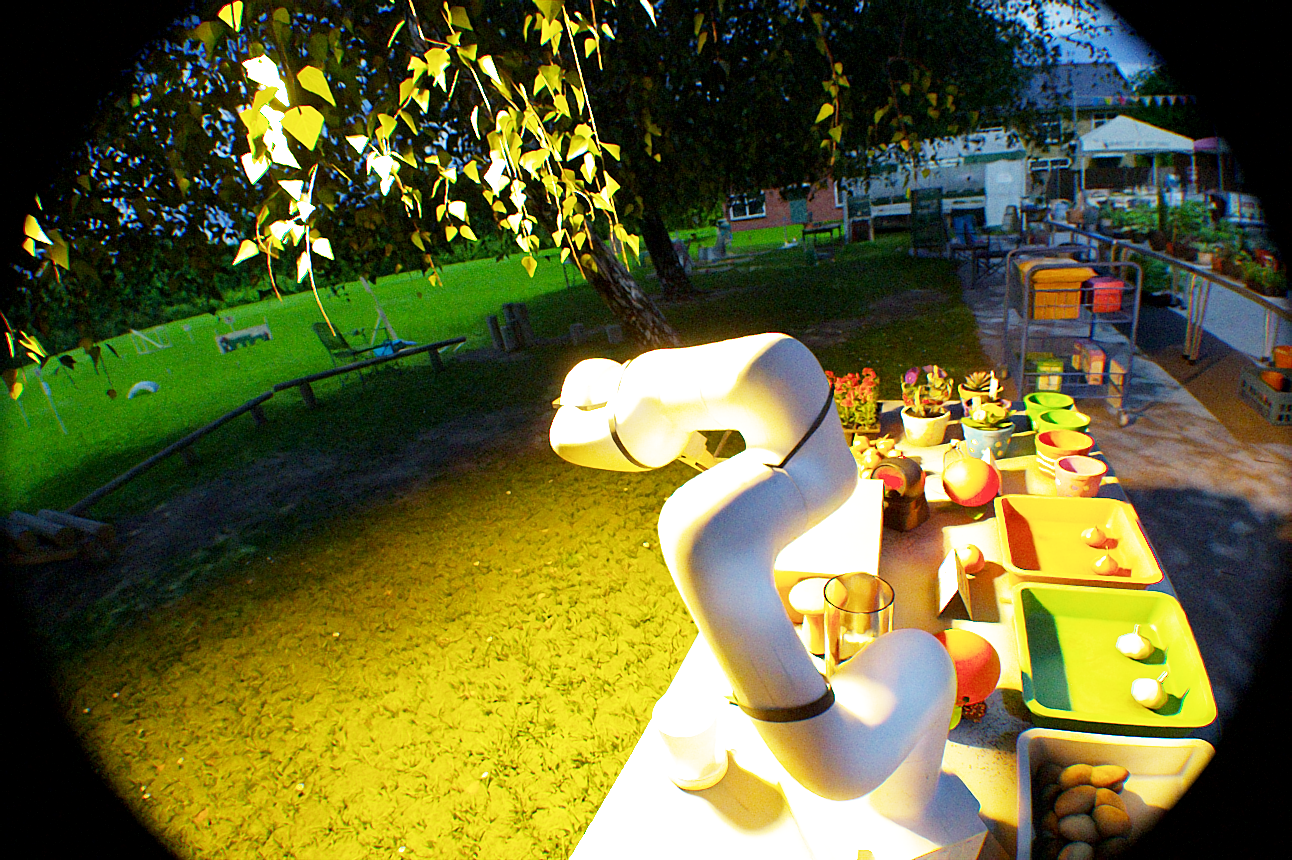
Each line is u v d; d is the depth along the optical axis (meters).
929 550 0.978
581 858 0.557
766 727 0.368
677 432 0.489
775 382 0.392
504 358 6.693
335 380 7.104
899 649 0.425
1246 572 1.553
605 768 1.379
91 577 2.755
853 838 0.464
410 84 0.960
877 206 16.444
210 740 1.583
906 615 0.836
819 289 8.121
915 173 1.847
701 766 0.619
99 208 1.112
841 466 0.414
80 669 1.959
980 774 0.572
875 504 0.948
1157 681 0.583
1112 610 0.726
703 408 0.437
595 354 6.136
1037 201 3.347
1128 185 13.789
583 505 2.782
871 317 5.860
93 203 1.105
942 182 15.672
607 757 1.411
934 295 6.541
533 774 1.387
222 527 3.170
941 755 0.448
